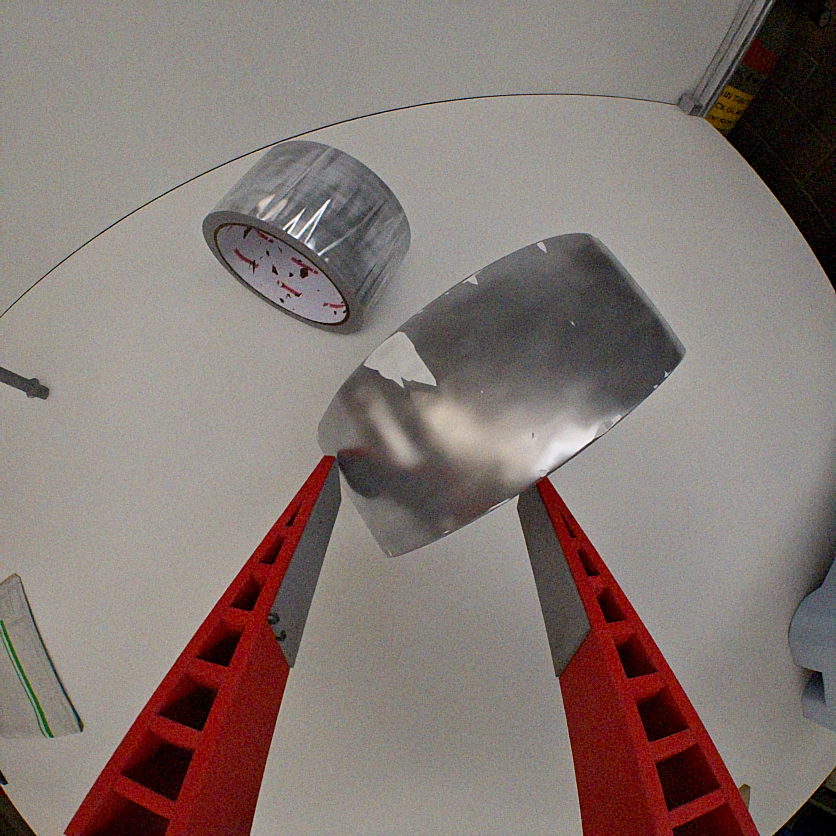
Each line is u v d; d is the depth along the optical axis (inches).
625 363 3.30
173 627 7.59
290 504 3.71
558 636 2.85
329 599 7.99
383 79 10.53
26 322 9.86
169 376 9.26
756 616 7.55
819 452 8.88
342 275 6.32
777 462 8.80
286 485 8.62
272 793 6.34
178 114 8.36
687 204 11.39
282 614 2.62
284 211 5.57
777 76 16.13
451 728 7.15
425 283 9.96
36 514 8.07
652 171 11.78
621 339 3.38
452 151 11.43
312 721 7.13
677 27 8.23
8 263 8.41
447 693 7.42
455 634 7.82
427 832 6.07
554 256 3.58
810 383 9.58
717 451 8.90
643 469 8.78
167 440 8.82
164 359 9.39
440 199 10.77
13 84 3.08
